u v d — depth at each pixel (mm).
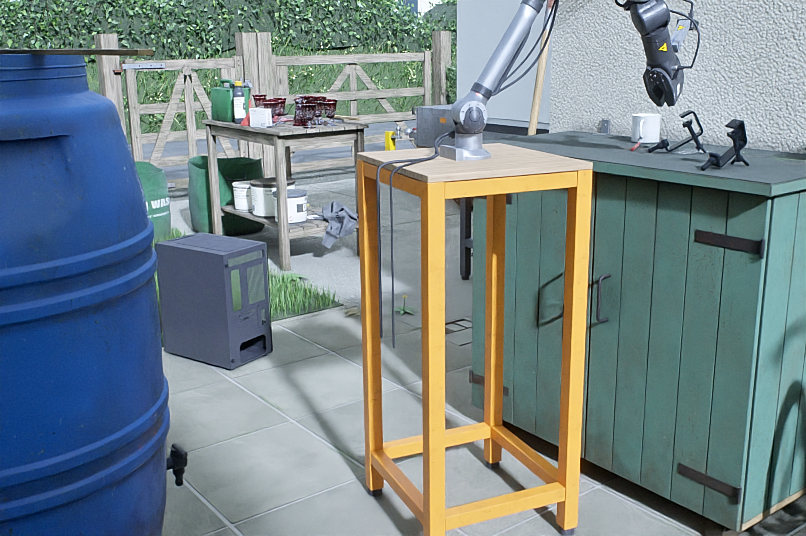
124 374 1440
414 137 7477
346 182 7613
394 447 2385
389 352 3492
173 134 6703
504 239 2370
